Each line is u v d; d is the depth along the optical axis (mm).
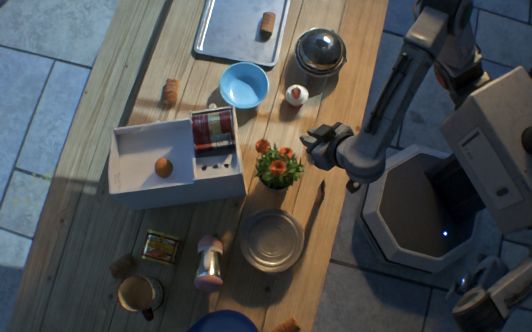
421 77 971
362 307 2182
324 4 1702
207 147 1283
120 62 1956
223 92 1567
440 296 2195
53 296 1731
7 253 2216
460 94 1209
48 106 2395
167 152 1413
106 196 1531
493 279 1270
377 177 984
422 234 2011
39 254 1767
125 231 1505
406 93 945
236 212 1524
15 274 2193
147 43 1977
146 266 1480
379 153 959
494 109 1134
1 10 2529
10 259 2209
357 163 955
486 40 2512
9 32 2496
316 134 1067
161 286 1450
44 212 1806
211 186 1355
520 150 1110
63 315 1715
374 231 2065
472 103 1146
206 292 1465
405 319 2170
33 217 2260
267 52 1653
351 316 2172
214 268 1380
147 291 1457
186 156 1411
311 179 1552
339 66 1572
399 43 2498
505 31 2528
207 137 1266
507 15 2553
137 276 1325
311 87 1626
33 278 1745
